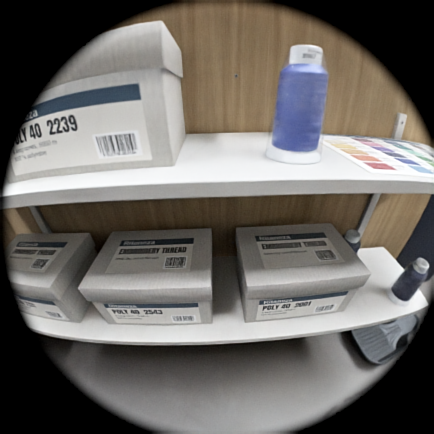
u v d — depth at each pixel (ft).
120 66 0.505
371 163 0.726
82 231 1.681
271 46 1.003
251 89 1.137
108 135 0.624
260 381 2.171
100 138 0.626
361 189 0.639
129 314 1.225
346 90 1.141
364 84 1.113
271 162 0.738
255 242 1.365
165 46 0.515
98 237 1.728
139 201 1.541
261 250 1.296
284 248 1.309
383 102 1.173
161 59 0.509
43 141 0.601
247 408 1.929
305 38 0.973
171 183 0.597
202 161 0.756
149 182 0.596
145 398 1.988
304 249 1.298
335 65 1.056
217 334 1.268
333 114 1.230
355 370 2.159
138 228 1.691
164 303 1.161
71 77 0.496
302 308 1.274
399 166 0.724
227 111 1.206
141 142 0.650
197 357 2.421
